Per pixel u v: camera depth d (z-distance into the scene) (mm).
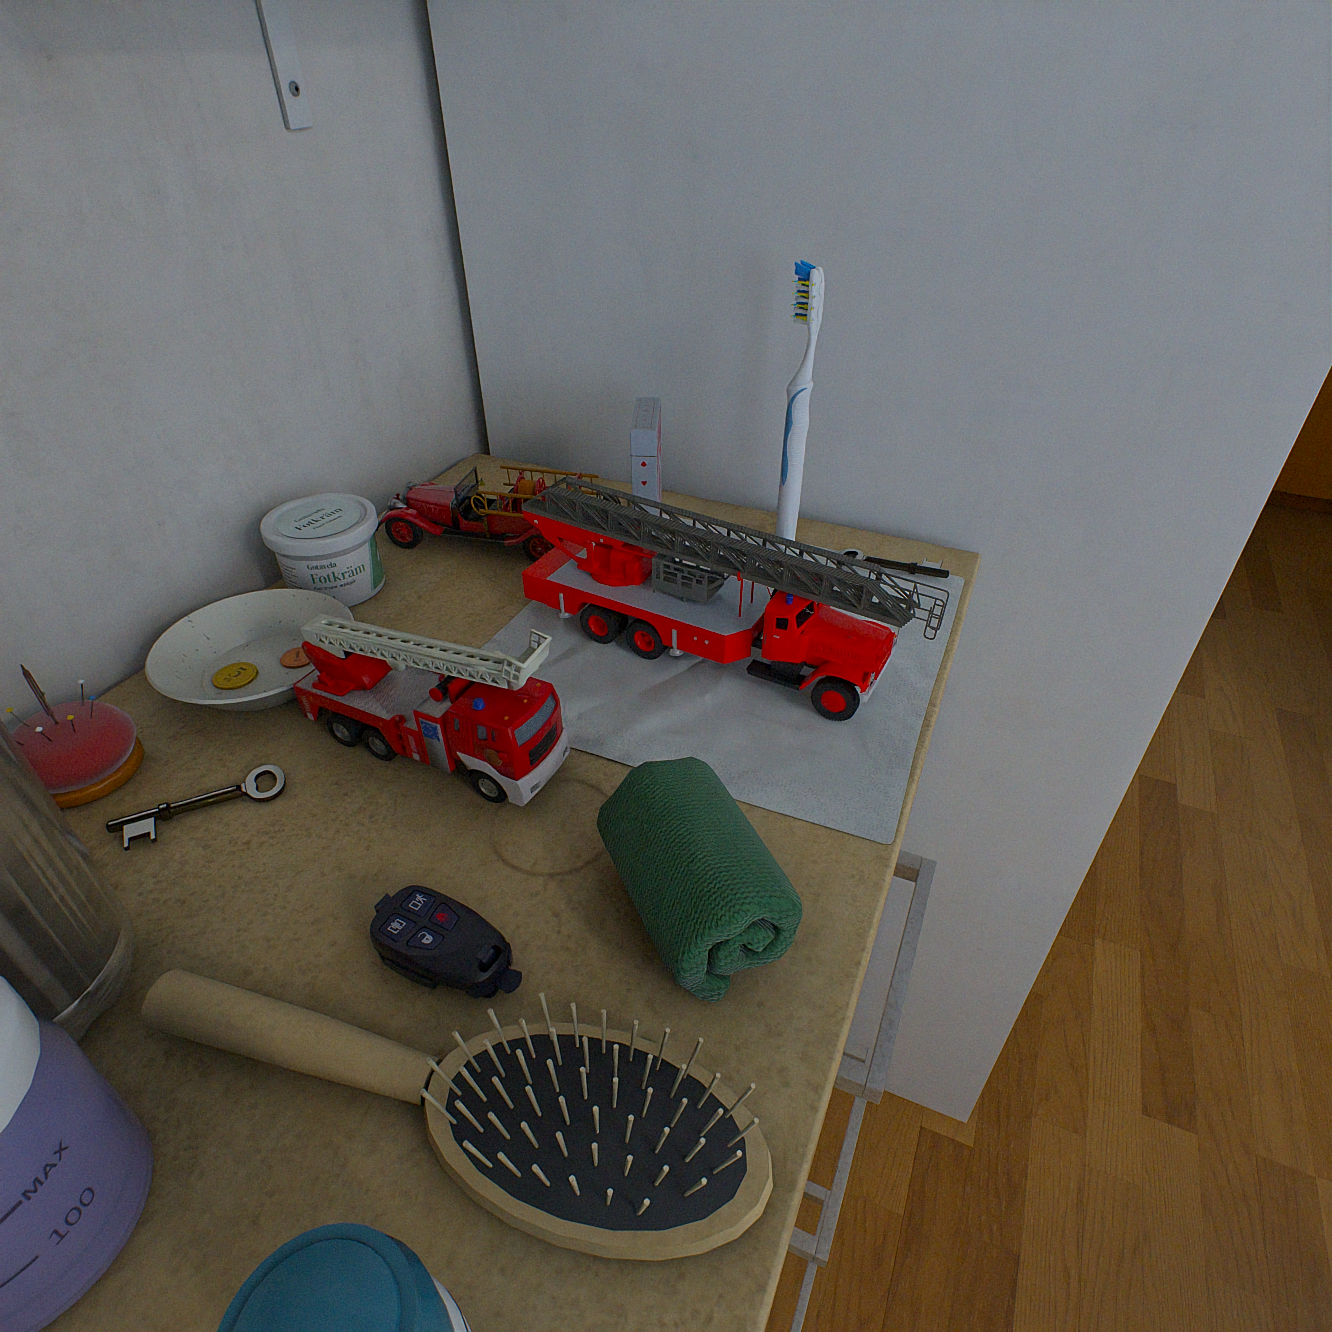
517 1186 261
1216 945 1290
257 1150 283
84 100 407
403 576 575
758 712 464
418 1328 168
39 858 274
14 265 397
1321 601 2066
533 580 508
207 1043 298
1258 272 471
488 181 619
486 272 661
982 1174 1031
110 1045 312
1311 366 486
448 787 418
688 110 539
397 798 411
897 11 469
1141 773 1586
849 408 608
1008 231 507
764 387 624
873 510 646
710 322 613
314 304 564
